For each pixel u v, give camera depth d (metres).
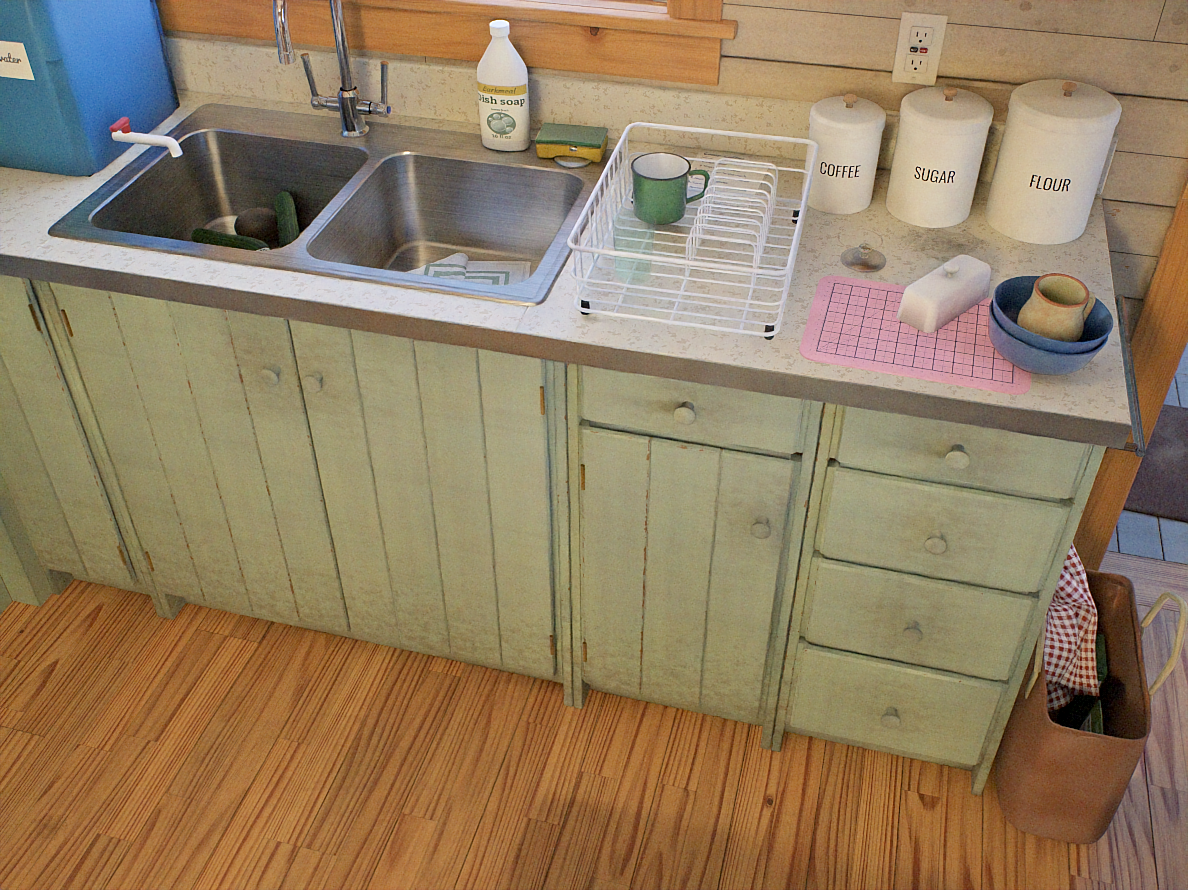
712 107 2.008
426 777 2.149
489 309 1.677
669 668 2.086
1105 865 2.005
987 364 1.562
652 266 1.764
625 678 2.136
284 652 2.377
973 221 1.861
